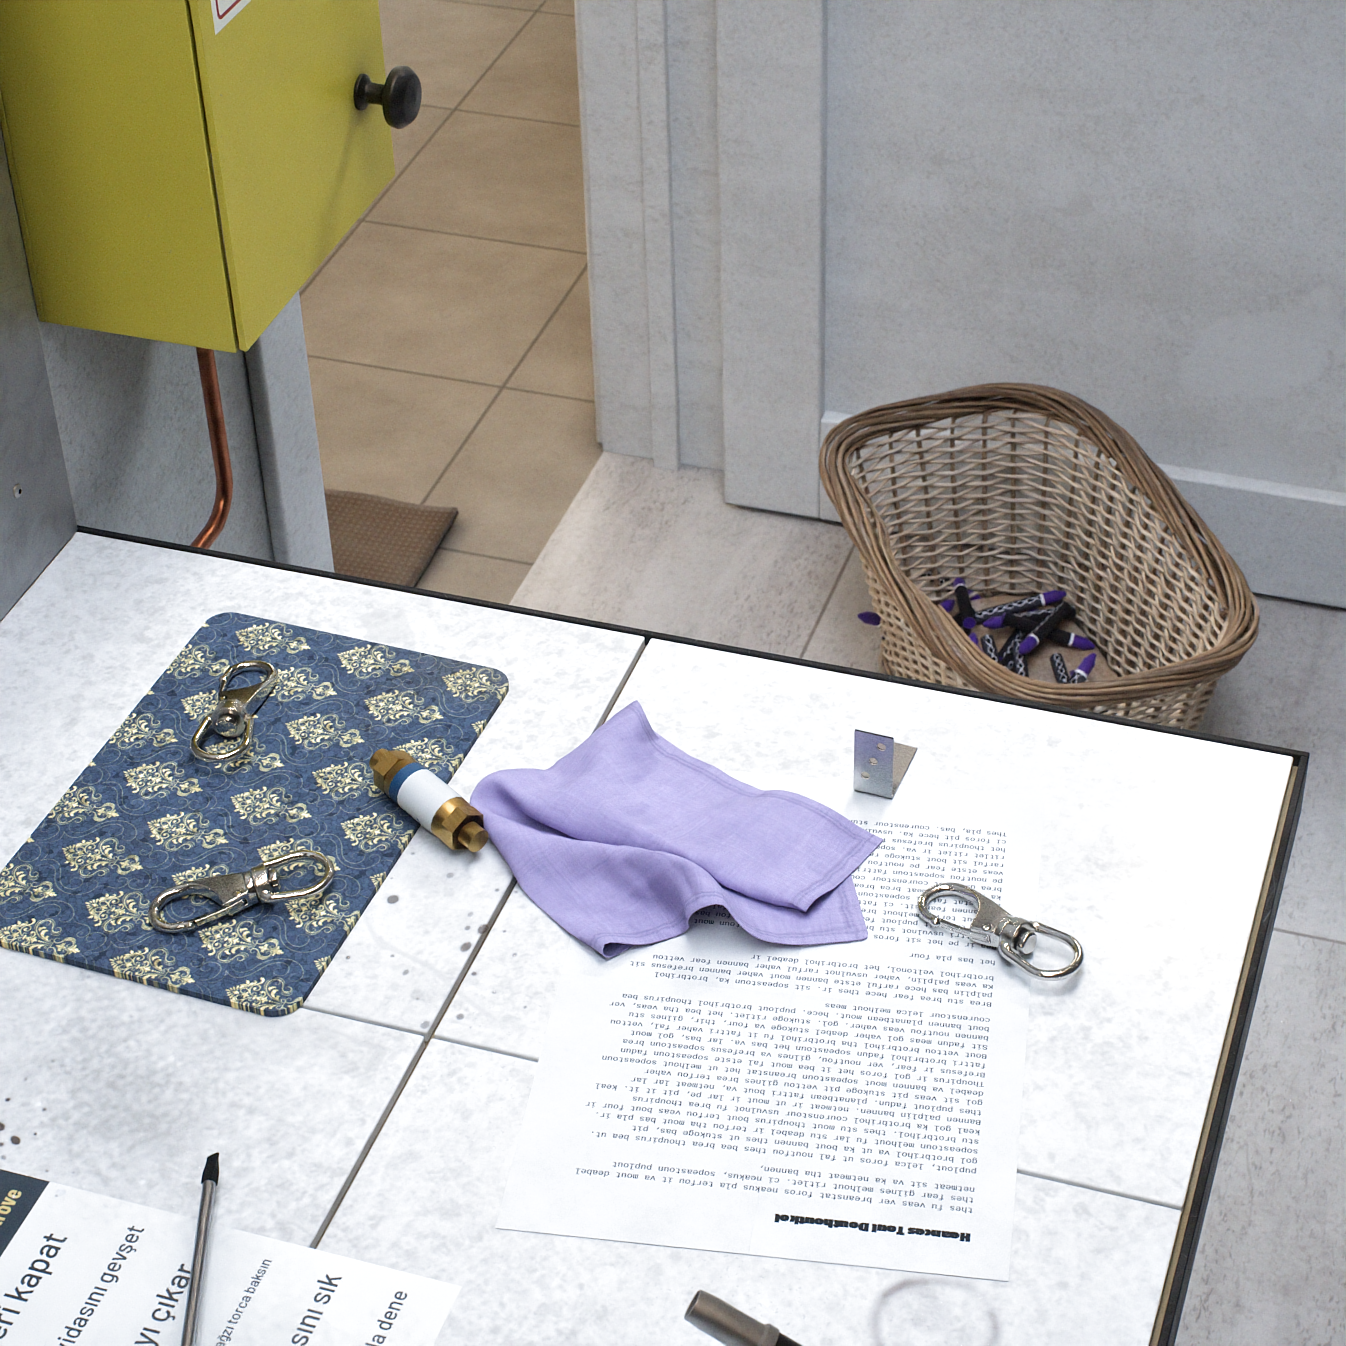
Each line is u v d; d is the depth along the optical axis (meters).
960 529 2.681
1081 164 2.538
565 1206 1.153
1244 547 2.711
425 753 1.377
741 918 1.265
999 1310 1.106
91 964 1.267
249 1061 1.223
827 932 1.273
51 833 1.338
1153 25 2.435
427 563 2.818
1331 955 2.356
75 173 1.417
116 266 1.445
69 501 1.524
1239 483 2.676
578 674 1.430
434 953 1.272
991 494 2.674
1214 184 2.508
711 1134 1.181
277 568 1.511
